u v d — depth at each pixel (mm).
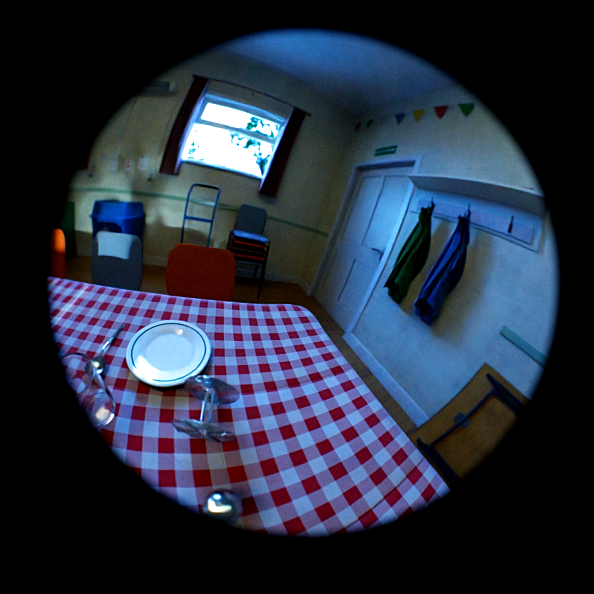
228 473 108
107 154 758
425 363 934
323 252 2283
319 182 2176
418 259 1027
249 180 1807
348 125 1840
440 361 839
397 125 1190
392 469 137
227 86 1021
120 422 88
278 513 74
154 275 1513
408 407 925
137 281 592
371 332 1440
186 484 72
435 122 806
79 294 182
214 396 173
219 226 1926
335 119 1734
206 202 1699
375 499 94
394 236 1313
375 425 219
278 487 108
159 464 77
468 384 590
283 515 72
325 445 181
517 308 451
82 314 162
